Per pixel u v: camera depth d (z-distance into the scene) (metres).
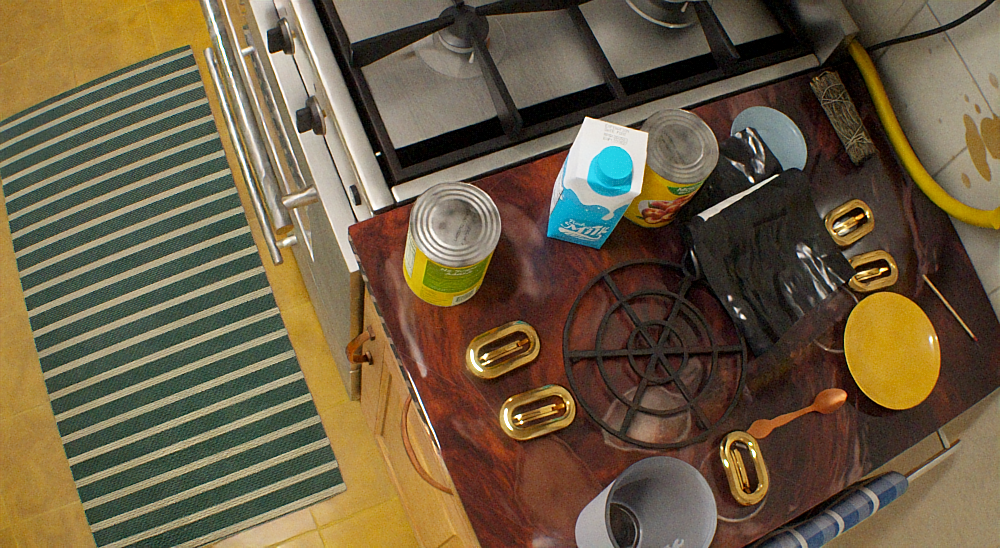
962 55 0.881
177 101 1.851
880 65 1.017
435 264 0.769
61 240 1.710
